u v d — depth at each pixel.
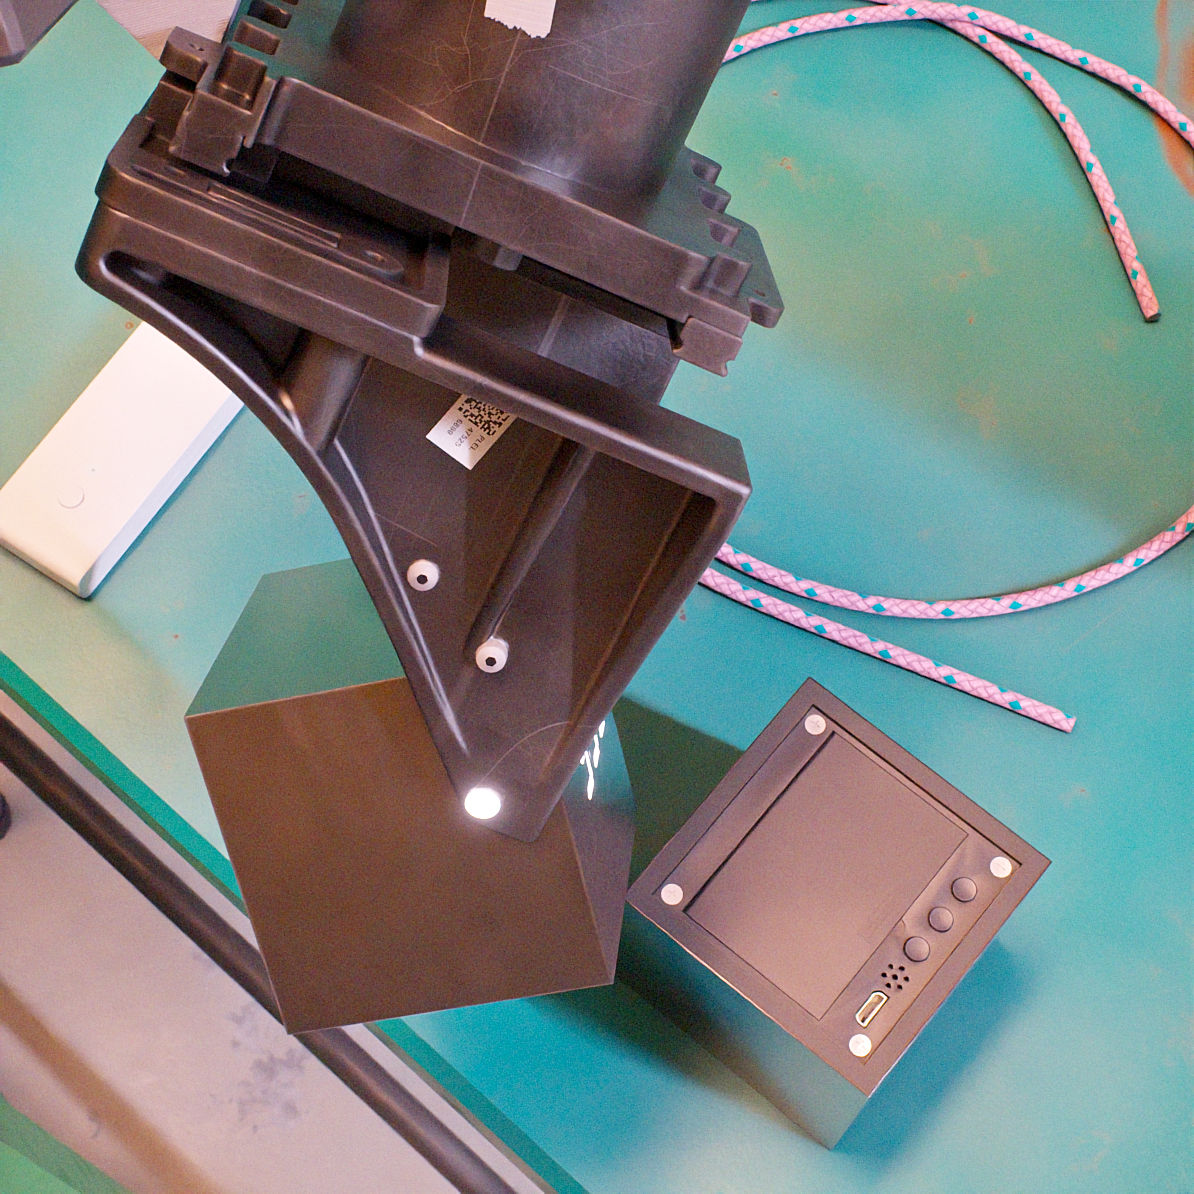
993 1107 0.521
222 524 0.570
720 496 0.344
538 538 0.355
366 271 0.332
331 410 0.344
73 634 0.558
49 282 0.594
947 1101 0.521
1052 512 0.578
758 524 0.574
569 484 0.347
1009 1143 0.518
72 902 1.270
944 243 0.606
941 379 0.591
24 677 0.554
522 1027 0.525
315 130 0.341
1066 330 0.598
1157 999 0.531
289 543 0.568
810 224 0.607
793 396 0.588
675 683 0.557
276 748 0.392
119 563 0.565
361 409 0.356
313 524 0.571
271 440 0.579
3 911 1.267
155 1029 1.245
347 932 0.404
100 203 0.327
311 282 0.330
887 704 0.557
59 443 0.564
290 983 0.409
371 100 0.346
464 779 0.385
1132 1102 0.522
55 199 0.604
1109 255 0.607
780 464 0.581
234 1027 1.247
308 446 0.346
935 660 0.562
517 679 0.376
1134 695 0.560
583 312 0.426
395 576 0.368
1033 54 0.630
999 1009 0.529
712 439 0.356
